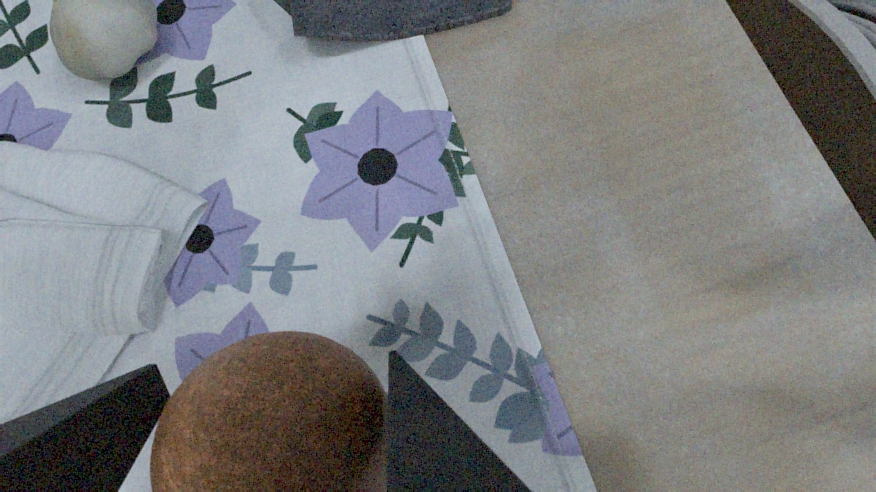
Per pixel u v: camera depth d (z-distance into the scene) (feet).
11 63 0.836
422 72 0.743
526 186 0.680
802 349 0.587
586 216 0.659
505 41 0.745
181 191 0.716
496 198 0.680
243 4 0.815
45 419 0.273
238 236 0.705
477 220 0.672
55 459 0.267
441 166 0.699
